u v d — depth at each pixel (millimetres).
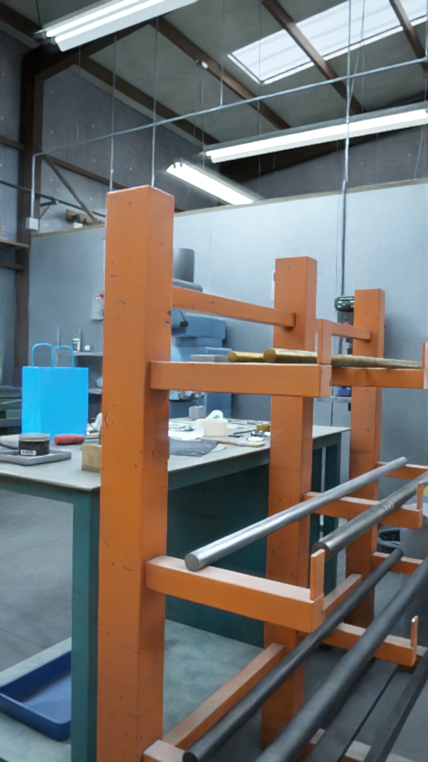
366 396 2257
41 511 4459
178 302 1164
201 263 5460
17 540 3709
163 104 8490
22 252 6857
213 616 2088
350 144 9281
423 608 2273
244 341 5224
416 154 8864
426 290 4391
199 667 1842
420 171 8830
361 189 4649
